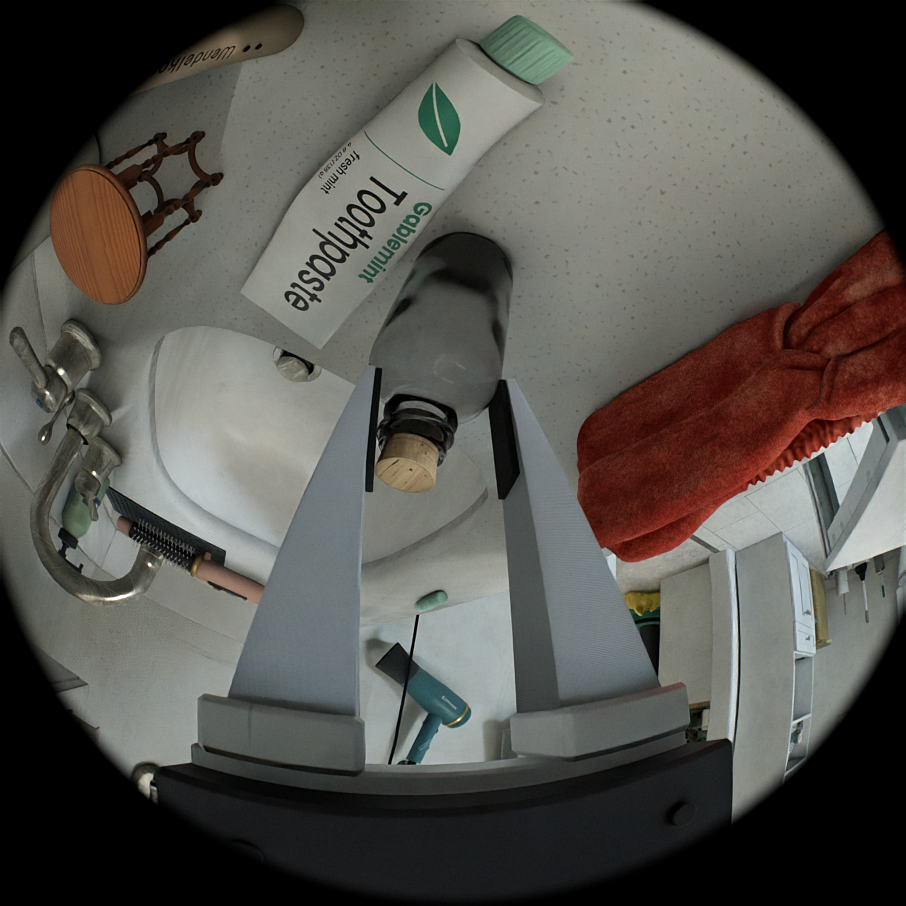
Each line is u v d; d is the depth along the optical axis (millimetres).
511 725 88
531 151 126
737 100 85
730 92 84
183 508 491
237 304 200
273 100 113
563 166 129
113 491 485
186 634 700
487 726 957
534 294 176
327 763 52
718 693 1654
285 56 97
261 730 53
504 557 385
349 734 57
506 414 119
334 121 123
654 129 108
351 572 81
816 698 1924
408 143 107
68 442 272
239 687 60
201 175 134
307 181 144
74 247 101
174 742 549
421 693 841
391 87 111
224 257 177
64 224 91
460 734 909
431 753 844
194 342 384
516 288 175
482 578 436
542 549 92
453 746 882
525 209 146
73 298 202
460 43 78
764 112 84
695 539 2074
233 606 777
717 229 131
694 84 87
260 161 136
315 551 82
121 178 89
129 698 542
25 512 304
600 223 144
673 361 188
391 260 162
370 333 207
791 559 1805
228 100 111
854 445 1298
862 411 95
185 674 653
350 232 153
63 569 227
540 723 73
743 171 108
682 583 2386
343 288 179
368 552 551
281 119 121
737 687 1648
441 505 443
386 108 102
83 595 231
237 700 56
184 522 499
